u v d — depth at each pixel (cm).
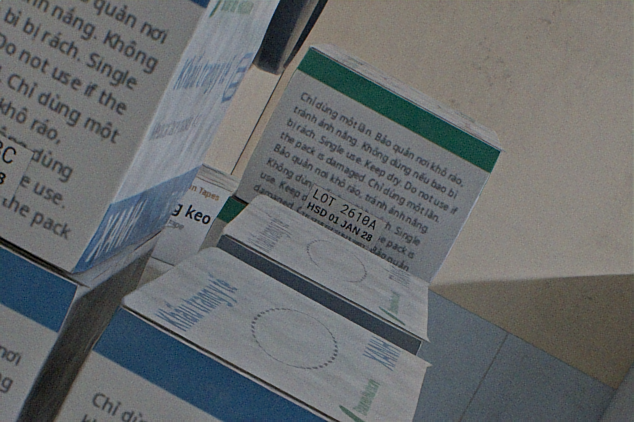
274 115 98.3
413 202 98.7
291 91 98.0
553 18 264.5
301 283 77.2
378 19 266.3
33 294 55.3
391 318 78.5
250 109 250.5
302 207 99.2
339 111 98.0
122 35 53.5
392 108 97.8
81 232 54.7
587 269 271.2
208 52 57.6
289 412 55.4
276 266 77.1
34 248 55.0
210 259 69.8
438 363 275.5
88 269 57.5
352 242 99.4
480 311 273.6
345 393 59.7
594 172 268.4
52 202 54.6
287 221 90.0
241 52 65.5
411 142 98.1
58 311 55.4
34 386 56.3
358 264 88.5
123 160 54.2
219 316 61.0
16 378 55.8
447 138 98.0
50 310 55.4
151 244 69.2
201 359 55.4
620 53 264.8
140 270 70.1
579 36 264.7
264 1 64.6
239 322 61.7
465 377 275.6
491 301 273.2
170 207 69.6
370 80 97.7
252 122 263.4
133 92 53.8
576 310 272.6
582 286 271.8
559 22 264.5
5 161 54.4
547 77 266.2
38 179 54.5
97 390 55.9
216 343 57.0
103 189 54.4
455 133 97.9
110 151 54.2
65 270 55.2
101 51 53.6
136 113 53.9
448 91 267.6
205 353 55.4
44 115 54.1
